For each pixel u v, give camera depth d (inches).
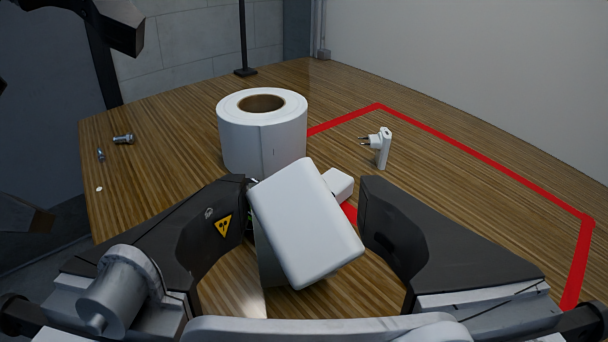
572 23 17.10
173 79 50.56
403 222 3.94
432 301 2.39
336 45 40.86
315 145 22.85
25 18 29.13
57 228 47.04
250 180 15.04
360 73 37.73
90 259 2.75
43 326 2.08
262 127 16.82
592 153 19.37
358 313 11.93
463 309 2.34
